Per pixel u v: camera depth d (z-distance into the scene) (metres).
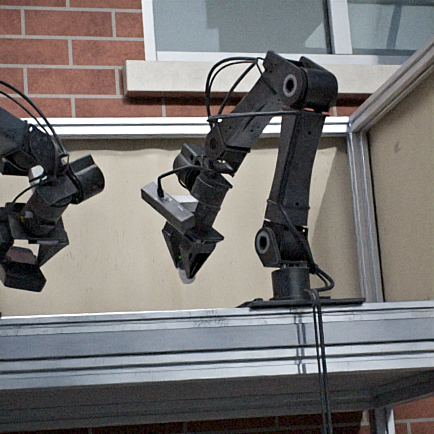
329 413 1.961
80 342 1.962
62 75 3.138
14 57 3.117
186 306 2.978
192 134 3.026
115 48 3.189
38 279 2.266
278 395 2.907
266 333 2.030
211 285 3.000
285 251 2.150
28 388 1.940
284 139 2.147
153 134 3.002
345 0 3.487
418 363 2.086
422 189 2.821
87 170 2.238
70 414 2.805
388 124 2.993
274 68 2.163
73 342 1.959
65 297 2.922
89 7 3.196
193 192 2.362
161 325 2.008
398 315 2.099
